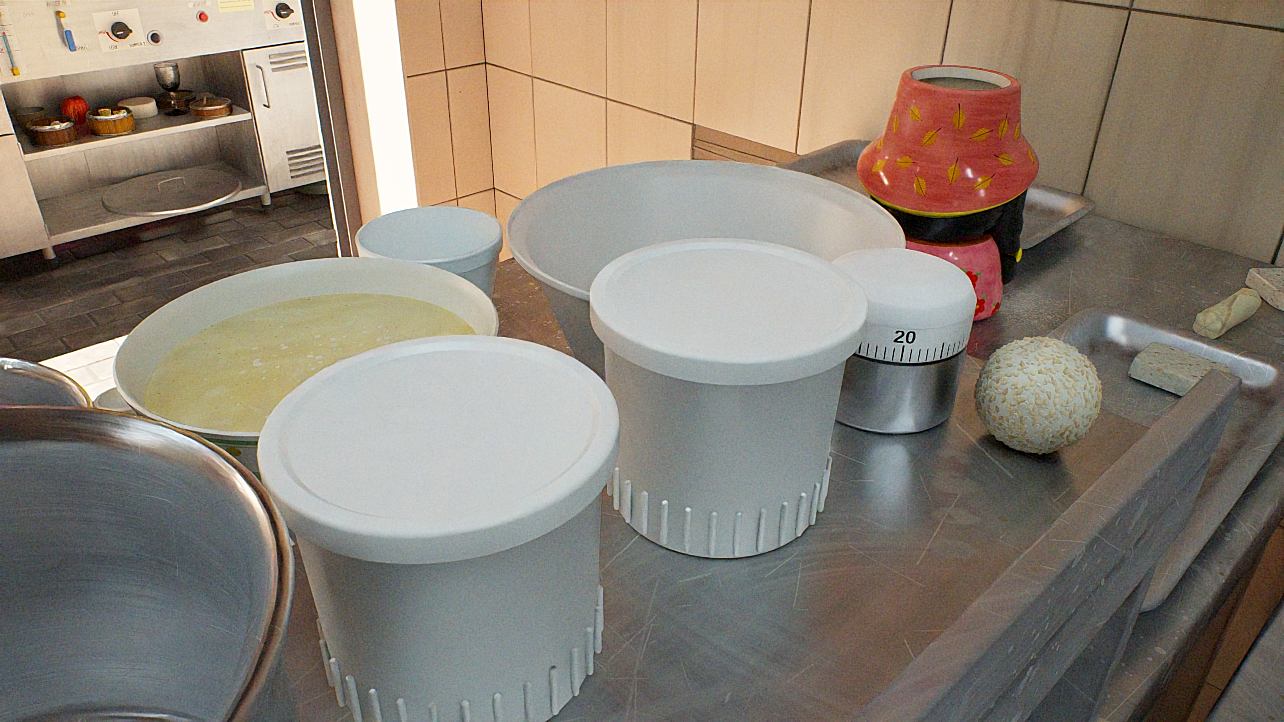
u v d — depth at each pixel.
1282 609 0.599
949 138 0.754
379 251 0.758
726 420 0.286
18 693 0.246
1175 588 0.543
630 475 0.317
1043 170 1.102
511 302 0.846
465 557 0.208
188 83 3.386
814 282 0.319
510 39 1.738
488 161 1.911
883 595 0.304
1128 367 0.760
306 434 0.238
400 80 1.721
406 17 1.669
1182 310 0.852
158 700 0.253
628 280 0.318
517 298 0.853
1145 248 0.973
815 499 0.322
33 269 2.995
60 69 2.772
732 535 0.311
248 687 0.147
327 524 0.207
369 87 1.812
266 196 3.392
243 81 3.177
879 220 0.745
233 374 0.587
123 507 0.218
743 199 0.837
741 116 1.403
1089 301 0.865
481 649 0.231
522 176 1.859
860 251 0.391
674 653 0.282
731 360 0.270
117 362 0.550
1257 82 0.919
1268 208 0.949
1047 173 1.100
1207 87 0.951
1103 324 0.791
